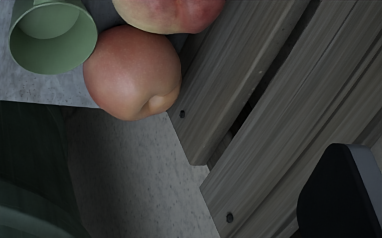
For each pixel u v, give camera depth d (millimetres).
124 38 370
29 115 607
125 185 722
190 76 430
